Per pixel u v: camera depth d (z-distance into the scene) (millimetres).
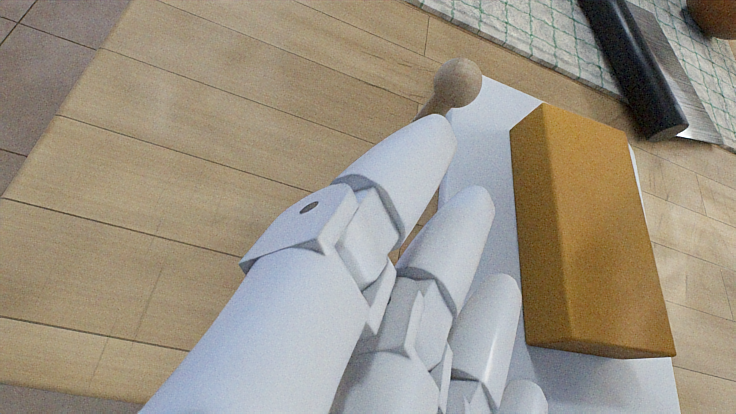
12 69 1041
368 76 234
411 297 59
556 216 189
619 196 210
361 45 241
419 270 66
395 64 245
